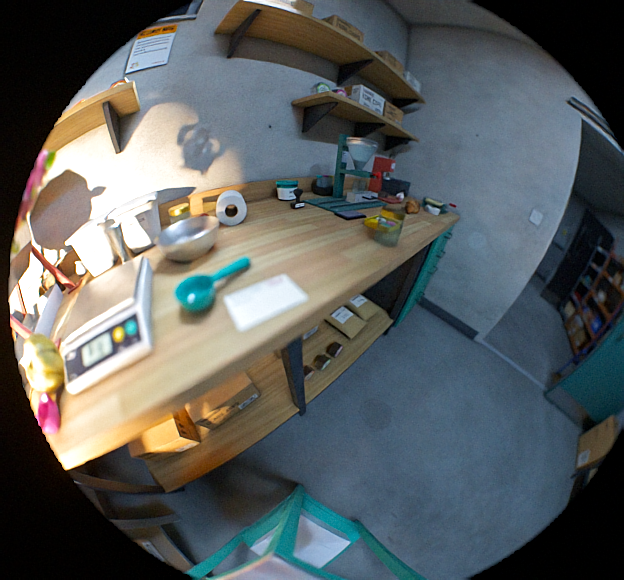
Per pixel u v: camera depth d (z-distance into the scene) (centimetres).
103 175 20.0
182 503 27.9
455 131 78.0
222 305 23.4
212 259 32.0
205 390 16.4
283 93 46.9
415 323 145.1
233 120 43.5
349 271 32.9
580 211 138.5
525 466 38.7
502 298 103.9
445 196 108.2
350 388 99.7
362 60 40.4
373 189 92.7
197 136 38.7
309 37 24.3
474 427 75.4
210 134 41.5
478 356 119.7
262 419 65.6
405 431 79.3
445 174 100.2
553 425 52.2
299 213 56.7
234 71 28.6
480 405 86.9
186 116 30.9
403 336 133.6
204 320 20.9
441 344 129.1
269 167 66.6
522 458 45.1
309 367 83.1
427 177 110.6
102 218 19.0
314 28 18.7
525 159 53.9
